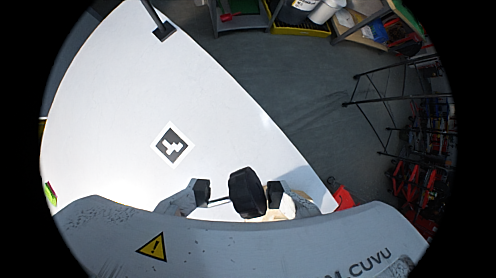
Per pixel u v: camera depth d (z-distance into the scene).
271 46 1.072
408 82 1.620
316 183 0.418
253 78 1.090
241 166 0.363
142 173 0.317
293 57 1.121
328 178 1.369
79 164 0.260
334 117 1.284
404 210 2.495
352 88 1.289
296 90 1.169
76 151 0.252
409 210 2.539
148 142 0.310
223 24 0.865
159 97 0.301
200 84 0.316
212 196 0.361
